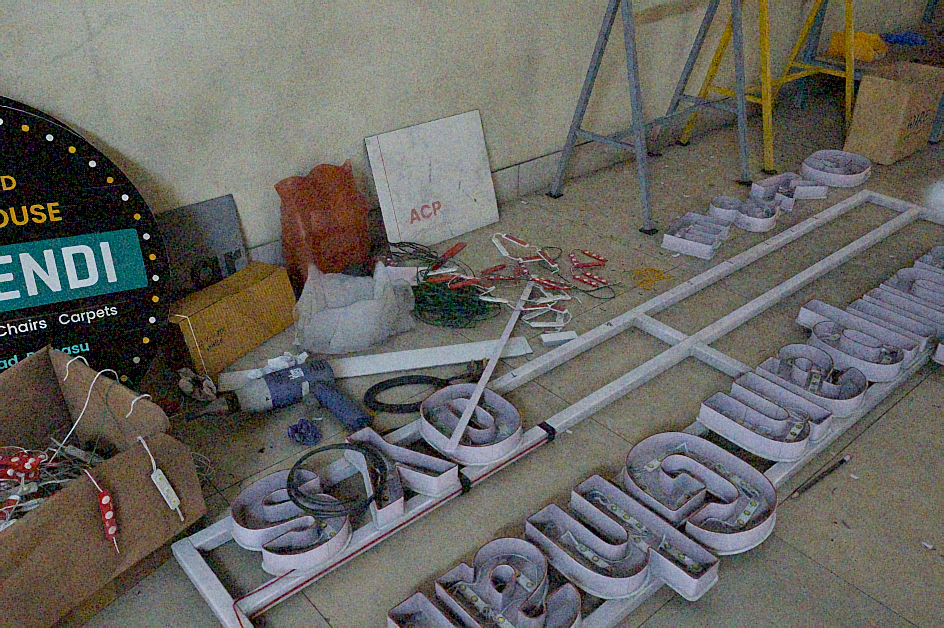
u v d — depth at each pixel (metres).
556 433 1.397
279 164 1.771
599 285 1.877
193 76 1.566
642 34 2.411
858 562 1.173
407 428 1.385
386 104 1.896
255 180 1.747
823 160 2.496
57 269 1.381
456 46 1.964
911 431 1.430
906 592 1.127
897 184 2.433
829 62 2.966
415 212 2.004
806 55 2.988
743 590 1.127
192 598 1.107
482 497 1.279
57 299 1.379
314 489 1.230
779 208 2.206
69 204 1.396
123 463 1.033
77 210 1.403
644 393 1.519
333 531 1.169
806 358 1.513
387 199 1.948
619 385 1.498
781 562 1.171
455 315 1.755
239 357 1.603
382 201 1.940
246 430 1.415
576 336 1.665
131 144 1.540
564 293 1.843
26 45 1.358
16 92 1.376
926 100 2.557
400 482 1.262
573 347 1.606
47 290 1.370
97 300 1.416
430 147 2.010
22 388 1.223
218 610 1.062
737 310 1.736
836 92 3.286
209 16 1.540
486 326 1.718
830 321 1.628
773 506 1.202
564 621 1.045
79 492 0.990
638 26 2.384
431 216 2.035
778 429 1.362
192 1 1.508
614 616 1.060
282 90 1.704
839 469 1.343
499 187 2.252
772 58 2.955
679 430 1.426
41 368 1.240
